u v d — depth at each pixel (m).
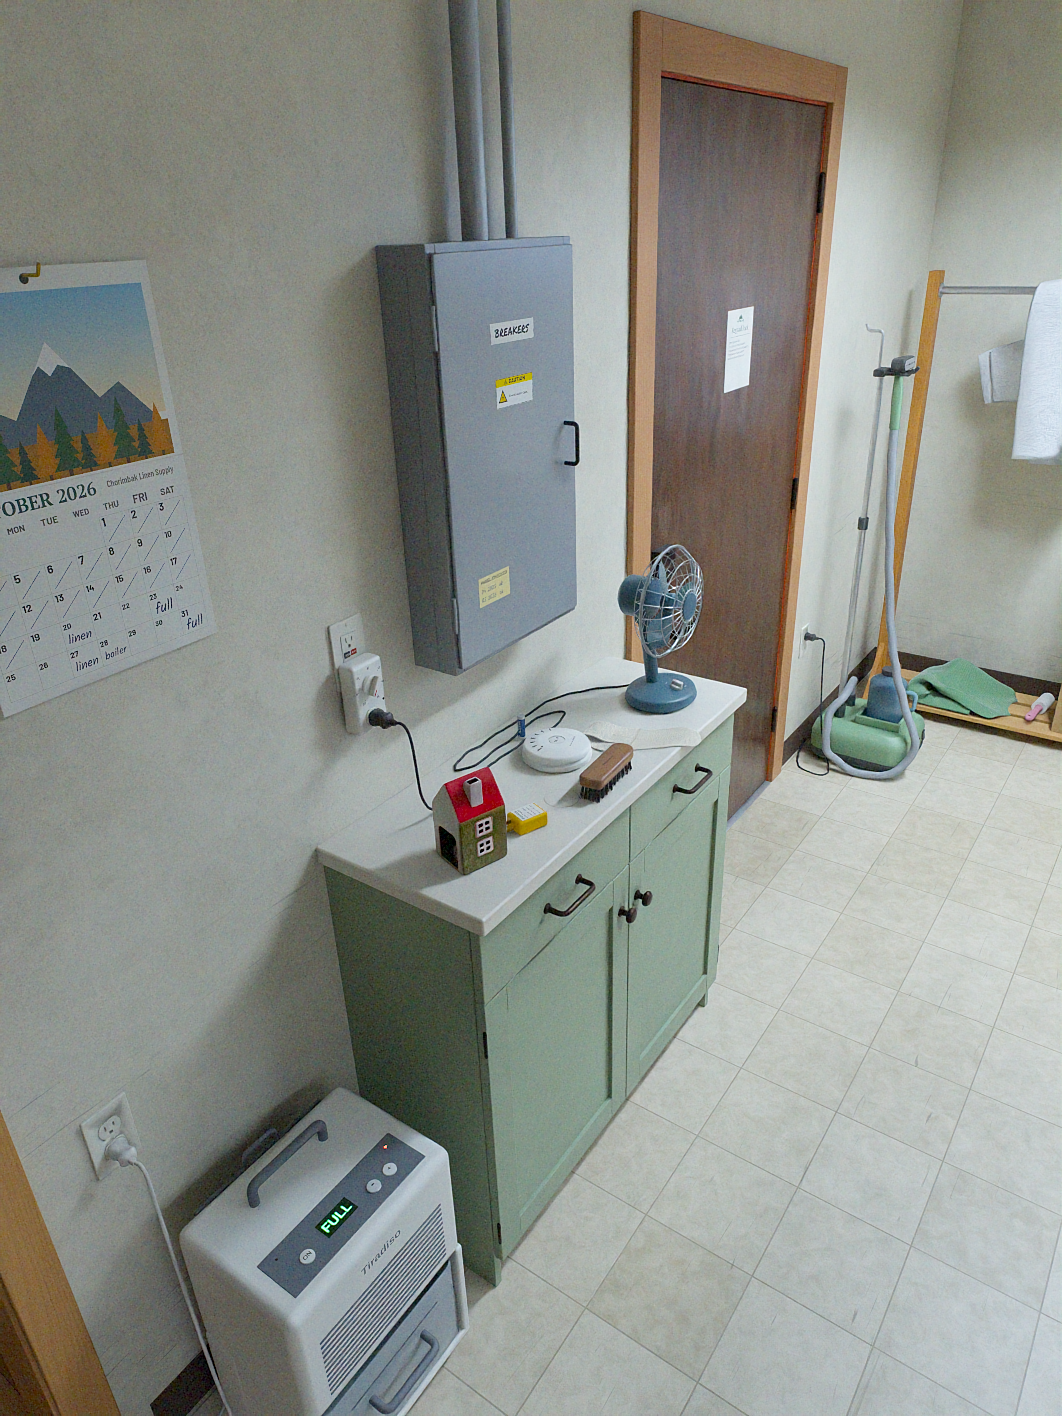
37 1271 1.311
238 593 1.339
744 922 2.761
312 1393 1.358
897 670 3.319
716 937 2.351
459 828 1.460
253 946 1.526
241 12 1.142
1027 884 2.869
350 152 1.318
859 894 2.855
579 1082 1.900
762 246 2.409
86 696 1.187
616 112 1.787
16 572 1.075
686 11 1.895
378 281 1.411
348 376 1.409
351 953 1.671
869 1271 1.838
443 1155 1.512
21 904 1.182
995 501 3.724
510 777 1.764
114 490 1.147
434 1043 1.627
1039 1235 1.891
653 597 1.945
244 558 1.333
